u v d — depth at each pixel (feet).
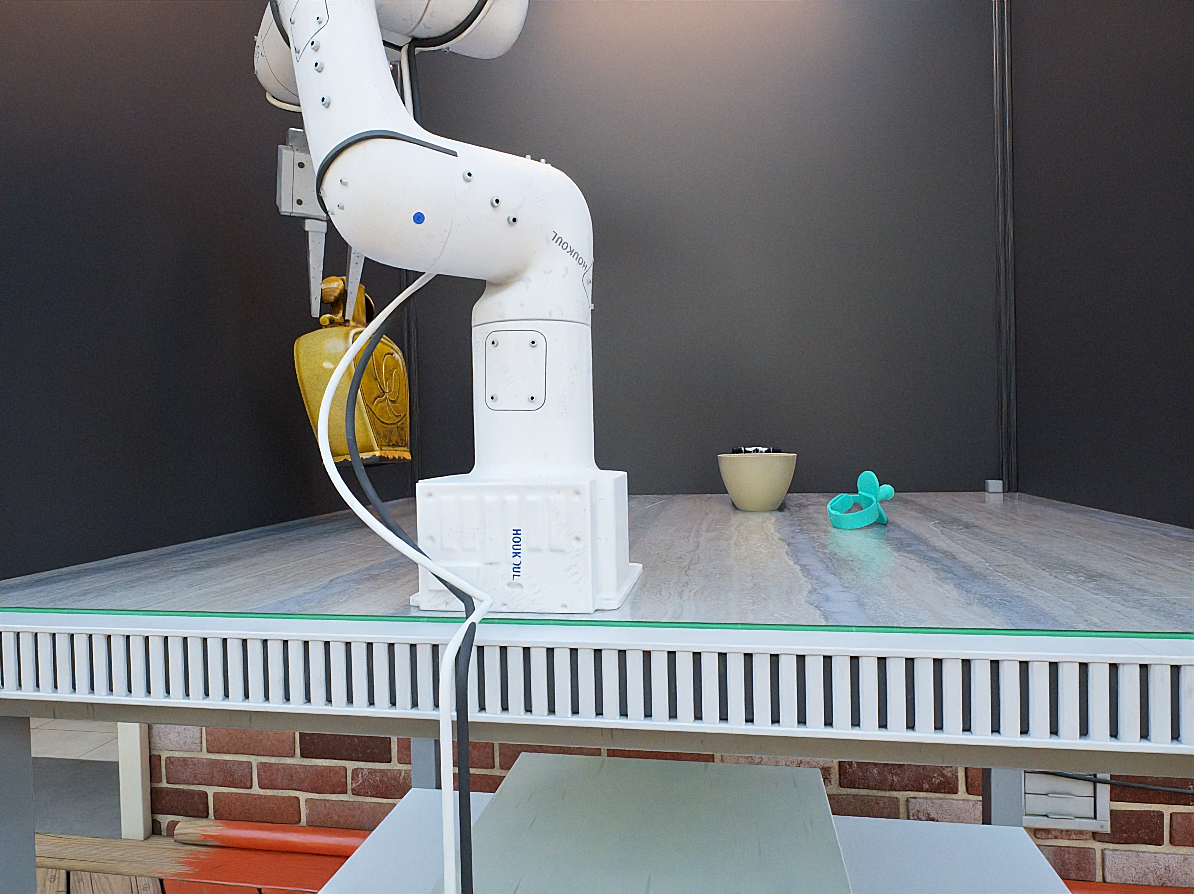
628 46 4.054
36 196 2.011
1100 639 1.187
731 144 3.969
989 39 3.733
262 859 4.869
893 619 1.304
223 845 4.997
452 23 1.743
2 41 1.923
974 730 1.149
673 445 4.058
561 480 1.426
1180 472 2.351
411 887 3.249
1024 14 3.489
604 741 1.385
